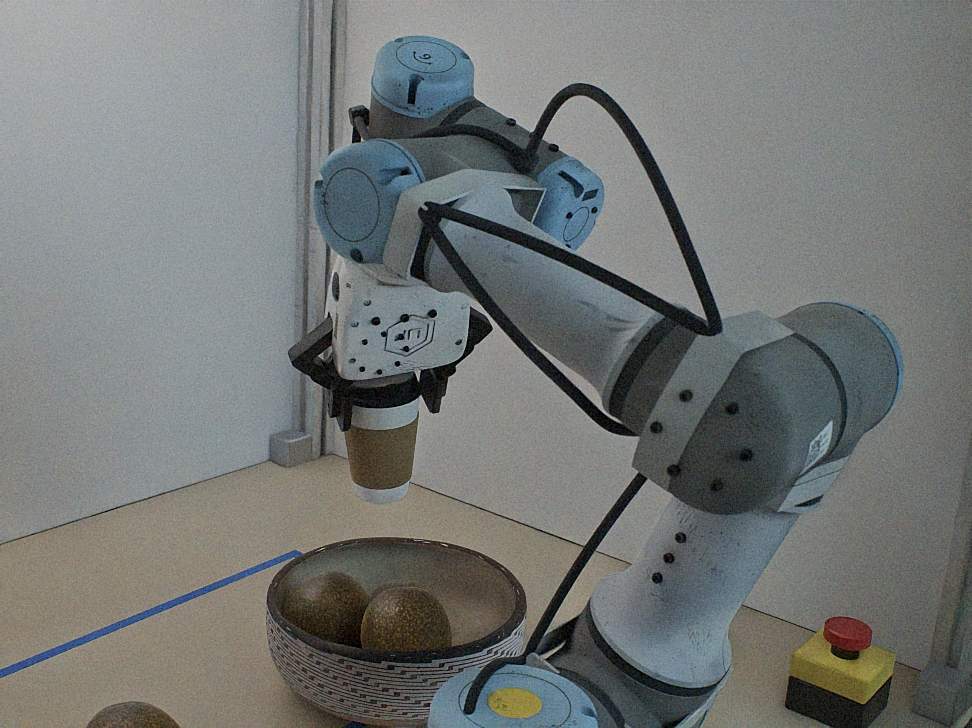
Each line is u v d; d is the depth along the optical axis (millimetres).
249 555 1244
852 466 1104
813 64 1060
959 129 991
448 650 891
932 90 999
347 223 590
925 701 1015
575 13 1206
